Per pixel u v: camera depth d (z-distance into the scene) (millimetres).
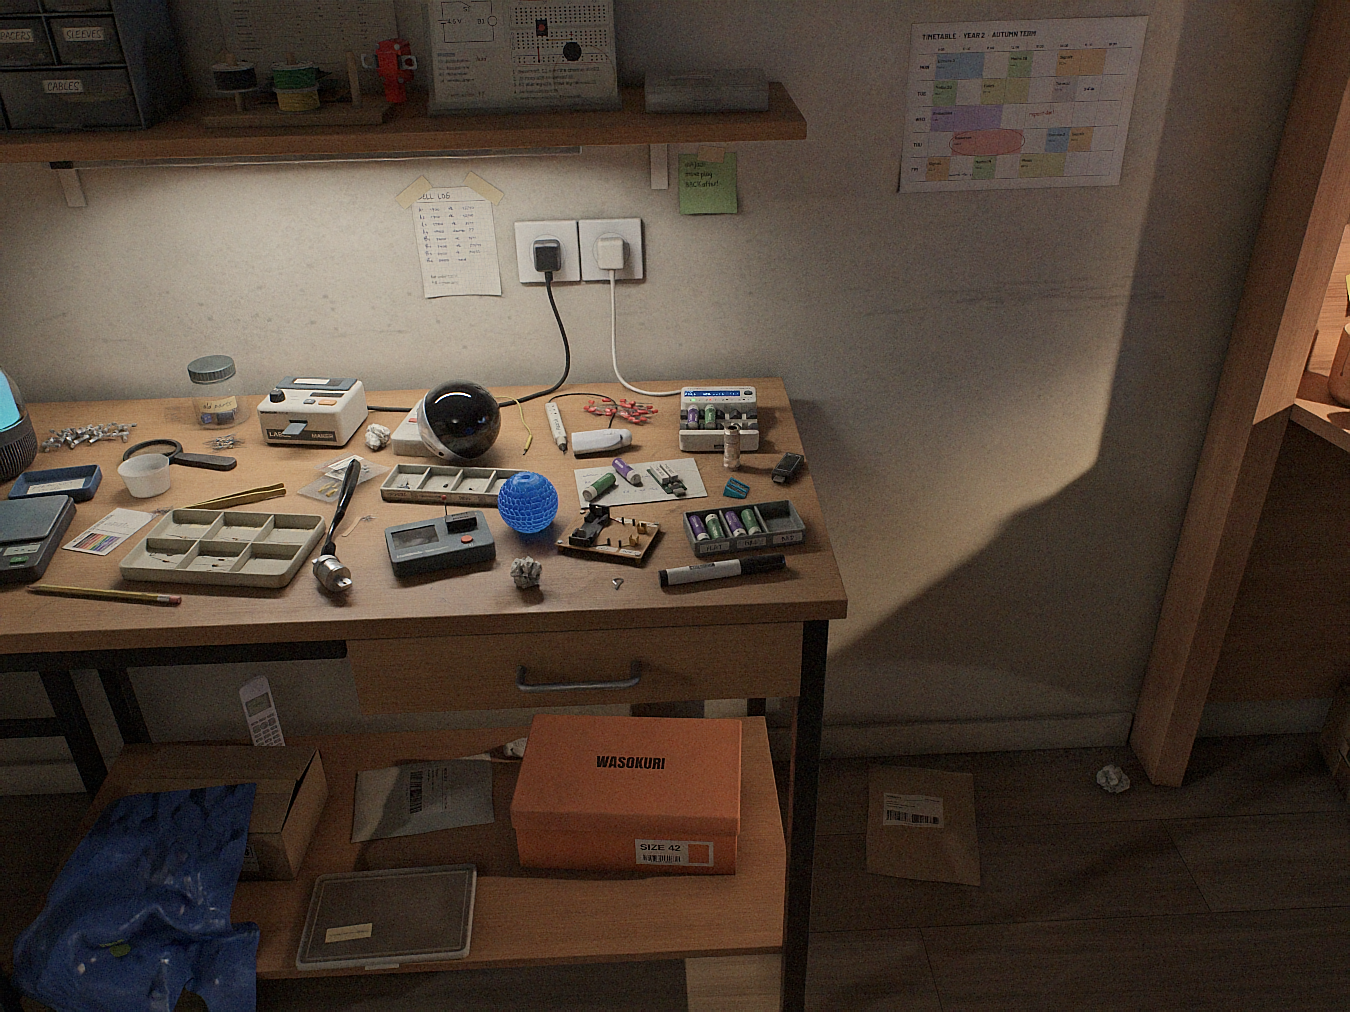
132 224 1477
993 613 1875
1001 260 1555
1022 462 1725
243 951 1487
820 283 1561
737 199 1495
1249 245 1560
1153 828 1861
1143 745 1969
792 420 1489
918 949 1668
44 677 1764
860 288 1567
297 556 1196
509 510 1227
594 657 1169
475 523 1232
